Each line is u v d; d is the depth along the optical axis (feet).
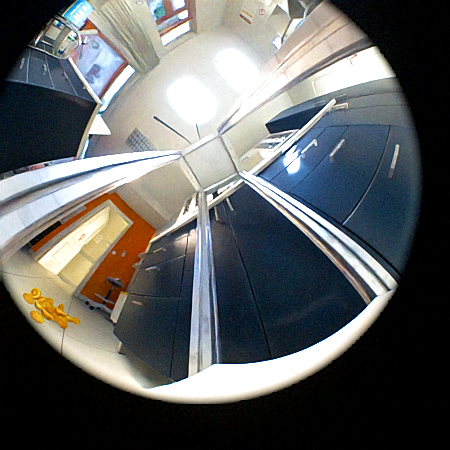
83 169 0.199
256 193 1.461
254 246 0.845
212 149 1.771
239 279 0.659
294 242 0.585
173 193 9.065
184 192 9.014
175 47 4.197
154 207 8.561
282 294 0.353
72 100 0.718
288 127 3.480
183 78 5.490
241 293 0.539
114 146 7.350
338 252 0.188
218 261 0.973
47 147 0.733
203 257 0.679
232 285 0.645
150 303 0.831
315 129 1.238
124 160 0.400
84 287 1.877
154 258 1.874
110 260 4.161
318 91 2.873
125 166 0.417
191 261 1.220
